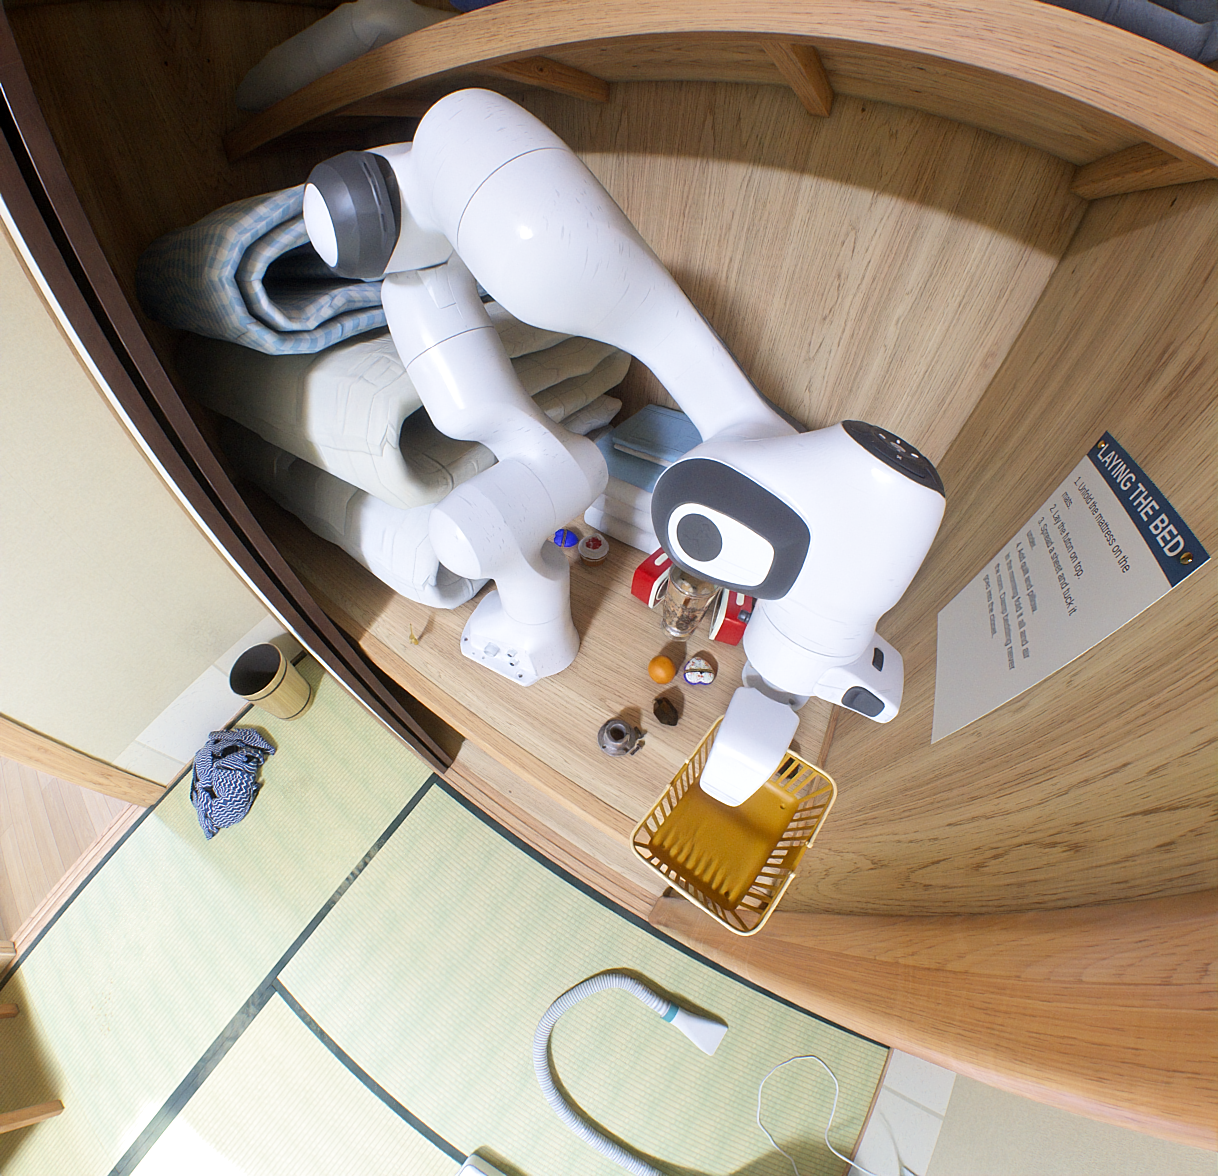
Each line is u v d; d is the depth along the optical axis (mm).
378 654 706
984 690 313
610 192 655
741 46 298
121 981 677
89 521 677
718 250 650
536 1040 810
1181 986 59
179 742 1113
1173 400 167
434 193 199
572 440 470
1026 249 384
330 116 429
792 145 462
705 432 333
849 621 229
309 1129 583
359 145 769
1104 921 104
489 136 170
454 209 197
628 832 555
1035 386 387
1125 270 226
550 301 232
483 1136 653
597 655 741
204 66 383
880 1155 548
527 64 375
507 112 171
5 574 522
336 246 233
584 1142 663
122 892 843
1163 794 116
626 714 673
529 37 265
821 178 479
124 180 412
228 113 486
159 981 718
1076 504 265
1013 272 416
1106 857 131
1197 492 142
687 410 327
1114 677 177
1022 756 232
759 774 272
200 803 1012
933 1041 145
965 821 257
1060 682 224
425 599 677
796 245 577
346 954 908
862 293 575
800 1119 688
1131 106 102
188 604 1015
